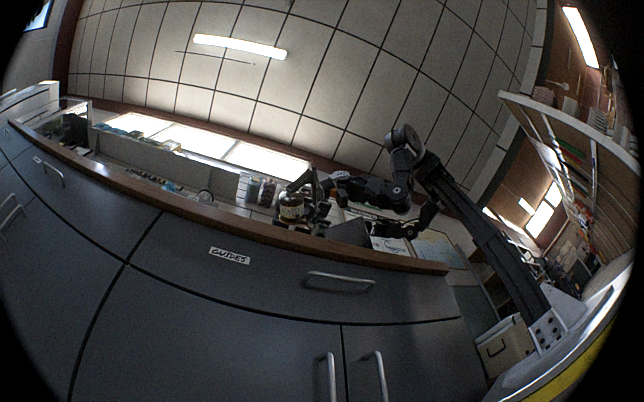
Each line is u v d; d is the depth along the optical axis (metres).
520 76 1.902
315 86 2.319
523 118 1.323
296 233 0.454
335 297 0.368
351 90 2.345
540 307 0.157
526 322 0.168
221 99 2.346
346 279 0.367
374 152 2.787
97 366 0.084
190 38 1.848
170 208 0.378
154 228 0.329
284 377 0.210
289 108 2.460
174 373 0.152
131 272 0.236
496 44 1.718
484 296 1.393
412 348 0.298
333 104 2.442
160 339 0.182
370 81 2.276
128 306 0.190
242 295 0.306
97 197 0.298
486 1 1.324
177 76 2.105
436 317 0.380
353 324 0.333
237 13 1.752
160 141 1.643
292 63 2.159
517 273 0.242
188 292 0.277
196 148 1.950
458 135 2.611
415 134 0.612
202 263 0.323
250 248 0.398
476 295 1.379
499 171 2.561
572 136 0.634
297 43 2.025
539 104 0.880
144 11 1.432
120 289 0.202
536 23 1.119
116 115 1.760
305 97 2.391
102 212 0.281
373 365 0.257
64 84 1.497
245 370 0.201
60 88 1.425
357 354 0.272
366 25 1.885
